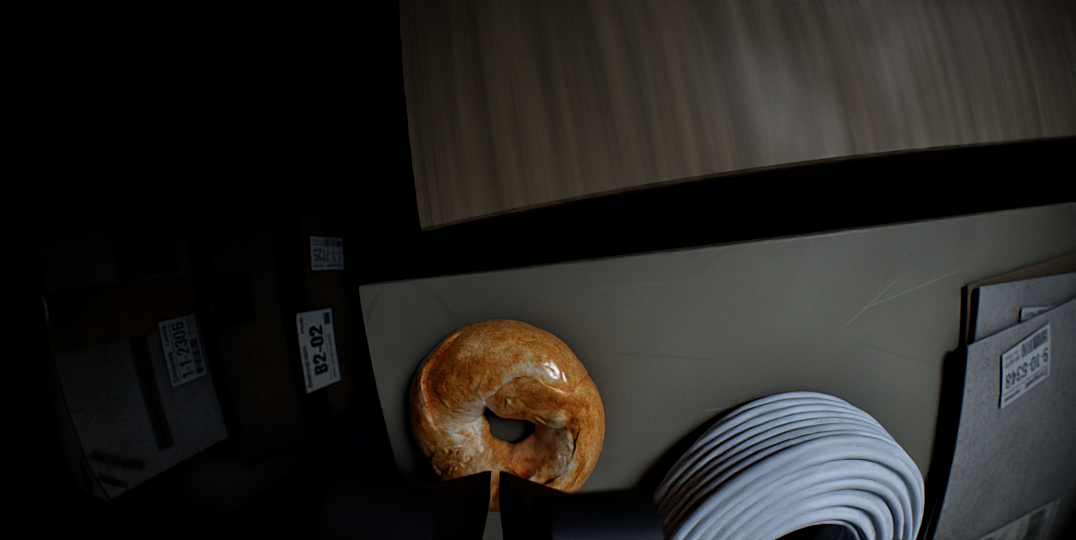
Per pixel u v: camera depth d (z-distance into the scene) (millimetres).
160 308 214
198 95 258
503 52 155
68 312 136
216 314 267
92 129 289
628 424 198
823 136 131
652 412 194
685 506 152
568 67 150
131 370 180
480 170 161
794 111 133
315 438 894
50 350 120
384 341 223
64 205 137
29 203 115
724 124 140
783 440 142
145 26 243
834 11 123
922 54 114
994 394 132
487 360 172
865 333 167
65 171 137
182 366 226
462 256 883
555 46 150
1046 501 116
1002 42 98
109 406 155
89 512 279
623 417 198
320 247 414
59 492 186
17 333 158
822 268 170
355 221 487
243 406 280
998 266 140
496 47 155
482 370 172
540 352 174
